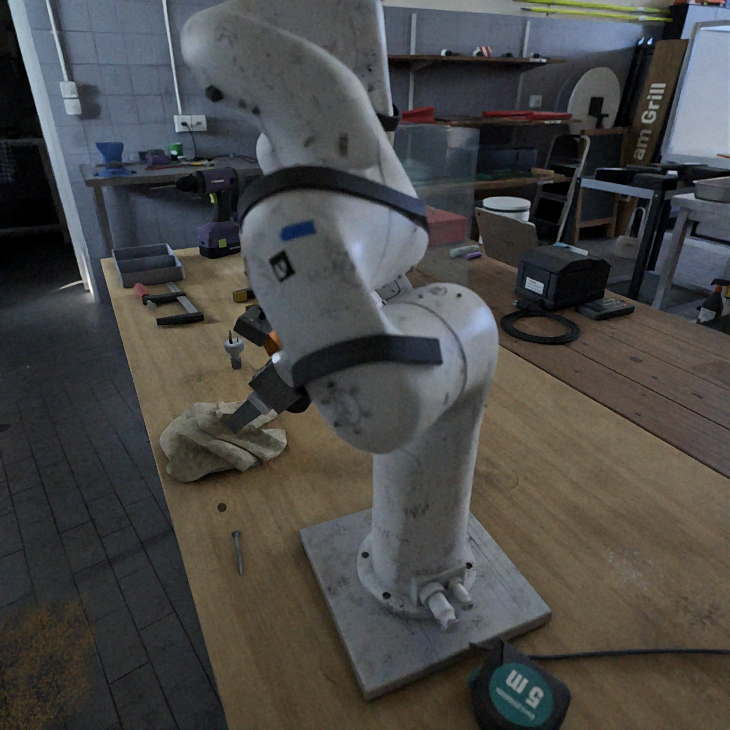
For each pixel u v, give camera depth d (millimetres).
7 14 4225
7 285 3722
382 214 358
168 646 1338
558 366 1058
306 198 325
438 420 436
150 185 3258
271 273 342
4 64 4345
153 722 1179
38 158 4720
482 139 4255
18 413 2281
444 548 487
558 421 834
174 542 1641
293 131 382
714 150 4146
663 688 465
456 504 467
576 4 4085
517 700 417
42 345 2871
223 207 1583
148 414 849
